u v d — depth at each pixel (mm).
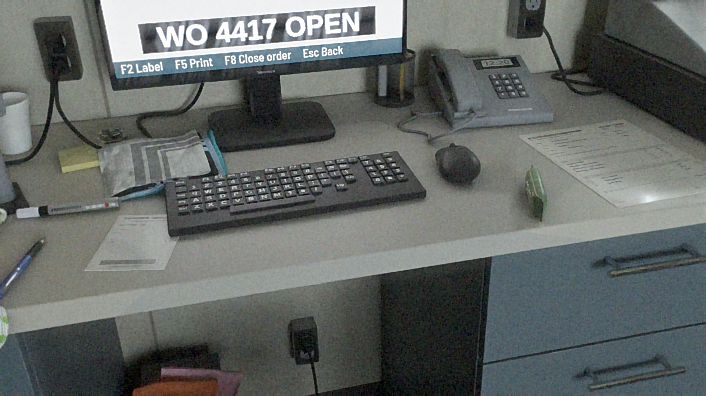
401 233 910
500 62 1348
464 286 1076
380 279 1662
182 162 1088
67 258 876
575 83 1428
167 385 1399
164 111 1346
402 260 883
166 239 909
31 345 885
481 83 1298
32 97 1276
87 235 926
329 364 1746
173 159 1099
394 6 1193
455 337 1154
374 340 1746
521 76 1316
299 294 1625
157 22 1111
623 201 971
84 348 1186
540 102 1255
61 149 1188
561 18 1459
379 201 978
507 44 1457
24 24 1217
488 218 940
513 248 918
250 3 1133
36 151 1138
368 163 1057
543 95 1274
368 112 1312
